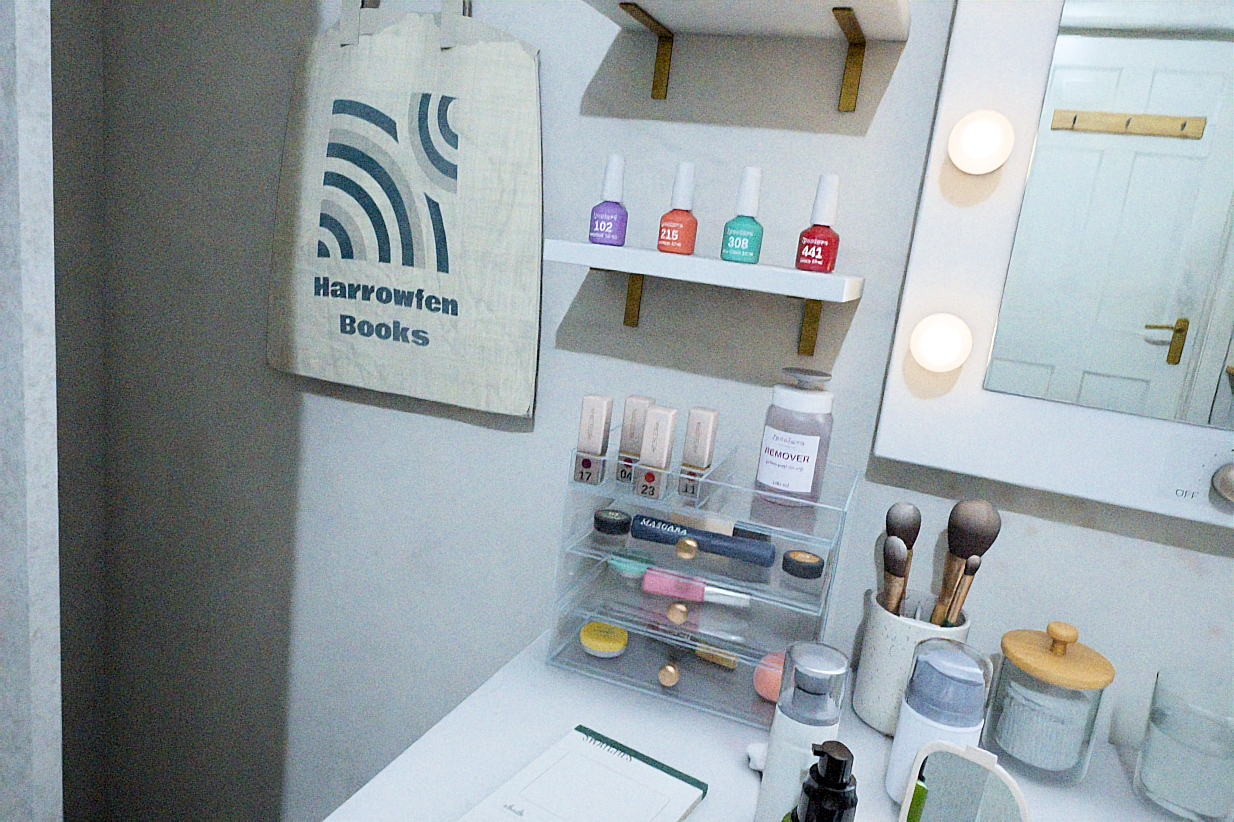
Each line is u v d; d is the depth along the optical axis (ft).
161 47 3.282
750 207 2.289
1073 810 2.000
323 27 2.990
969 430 2.239
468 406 2.860
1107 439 2.120
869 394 2.466
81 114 3.369
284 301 3.054
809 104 2.412
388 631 3.277
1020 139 2.097
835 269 2.451
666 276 2.220
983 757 1.711
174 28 3.244
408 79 2.774
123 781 4.023
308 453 3.299
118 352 3.615
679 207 2.399
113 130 3.440
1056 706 2.080
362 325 2.937
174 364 3.501
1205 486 2.054
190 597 3.667
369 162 2.824
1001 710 2.455
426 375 2.900
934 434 2.274
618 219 2.429
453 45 2.653
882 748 2.158
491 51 2.631
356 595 3.311
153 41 3.293
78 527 3.694
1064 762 2.111
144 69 3.331
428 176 2.753
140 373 3.584
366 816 1.702
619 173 2.425
